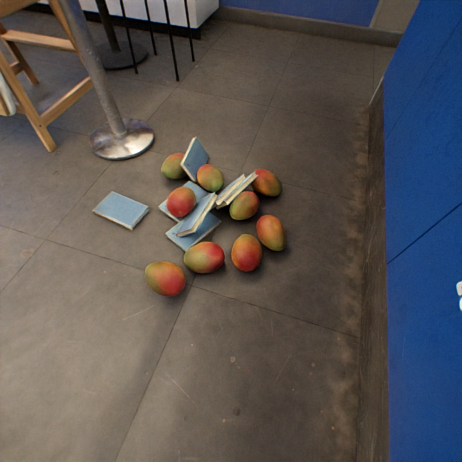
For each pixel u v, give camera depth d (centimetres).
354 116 148.8
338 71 178.2
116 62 170.6
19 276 89.2
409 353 55.3
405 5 182.9
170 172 109.3
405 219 73.1
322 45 200.9
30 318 81.6
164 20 191.3
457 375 42.1
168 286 79.7
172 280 79.7
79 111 143.4
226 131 137.4
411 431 48.5
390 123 108.0
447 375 44.0
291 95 159.2
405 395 52.9
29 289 86.8
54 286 87.6
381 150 111.2
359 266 95.3
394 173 89.6
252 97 156.6
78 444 65.1
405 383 53.9
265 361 76.8
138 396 71.1
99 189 112.2
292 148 131.3
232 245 98.6
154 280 80.4
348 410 70.8
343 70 179.2
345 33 204.5
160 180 116.3
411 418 49.4
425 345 51.2
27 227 100.3
